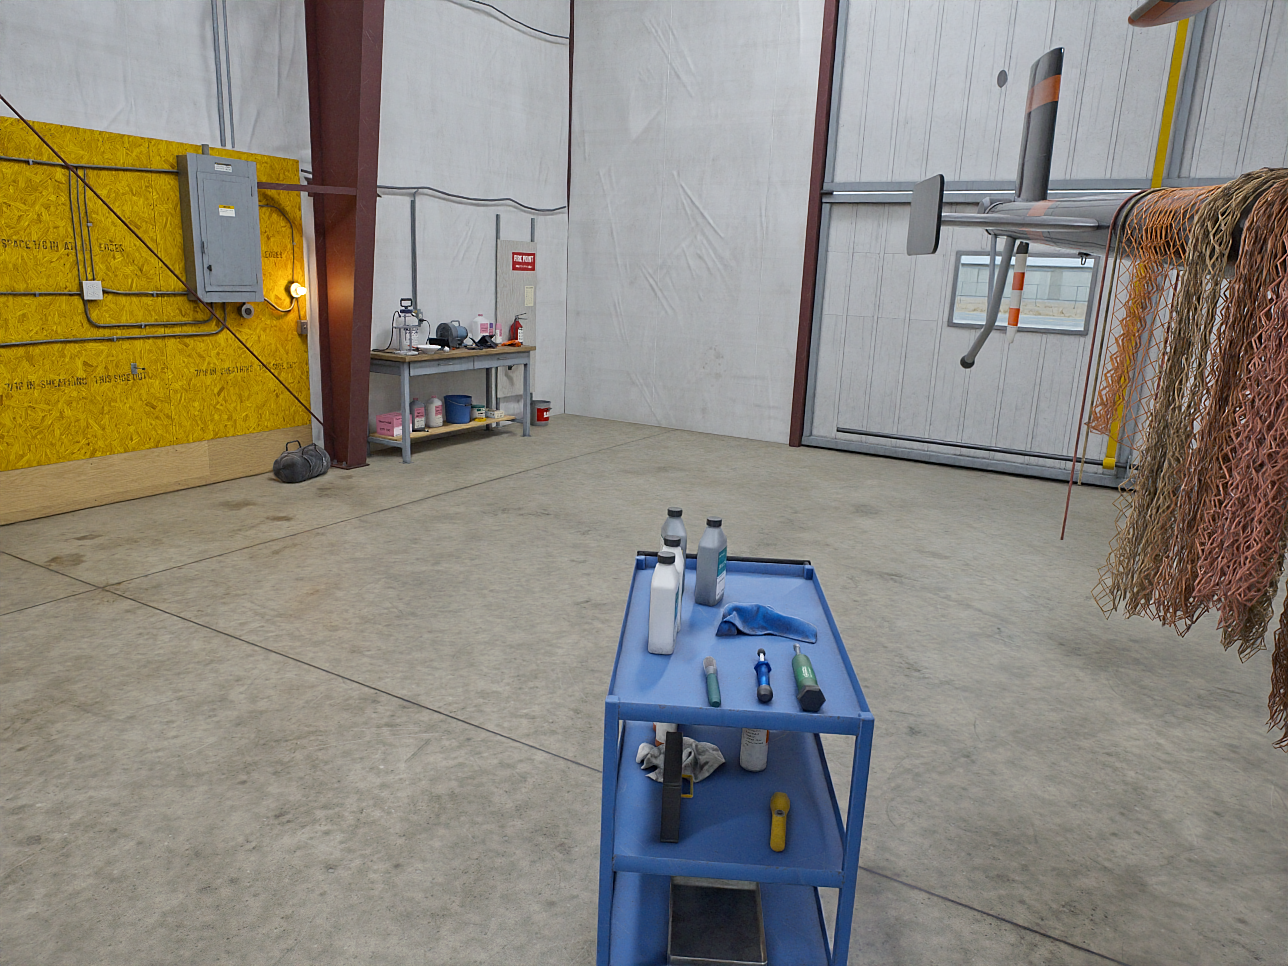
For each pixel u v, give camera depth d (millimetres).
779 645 2115
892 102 8224
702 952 2042
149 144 5989
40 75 5426
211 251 6328
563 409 10699
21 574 4767
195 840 2673
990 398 8266
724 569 2386
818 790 2134
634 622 2218
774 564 2603
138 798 2866
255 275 6660
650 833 1946
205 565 5018
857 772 1738
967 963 2314
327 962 2232
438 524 5980
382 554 5327
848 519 6518
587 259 10163
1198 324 2639
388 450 8225
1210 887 2648
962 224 3484
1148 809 3033
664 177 9521
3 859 2557
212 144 6423
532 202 9615
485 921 2393
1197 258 2645
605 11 9509
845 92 8419
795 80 8627
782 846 1893
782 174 8866
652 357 9970
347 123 6852
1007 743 3431
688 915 2158
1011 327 5158
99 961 2206
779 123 8786
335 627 4250
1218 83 6983
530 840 2737
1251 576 2254
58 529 5547
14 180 5338
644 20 9307
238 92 6544
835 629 2162
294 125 6990
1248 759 3386
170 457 6457
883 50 8180
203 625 4211
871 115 8338
